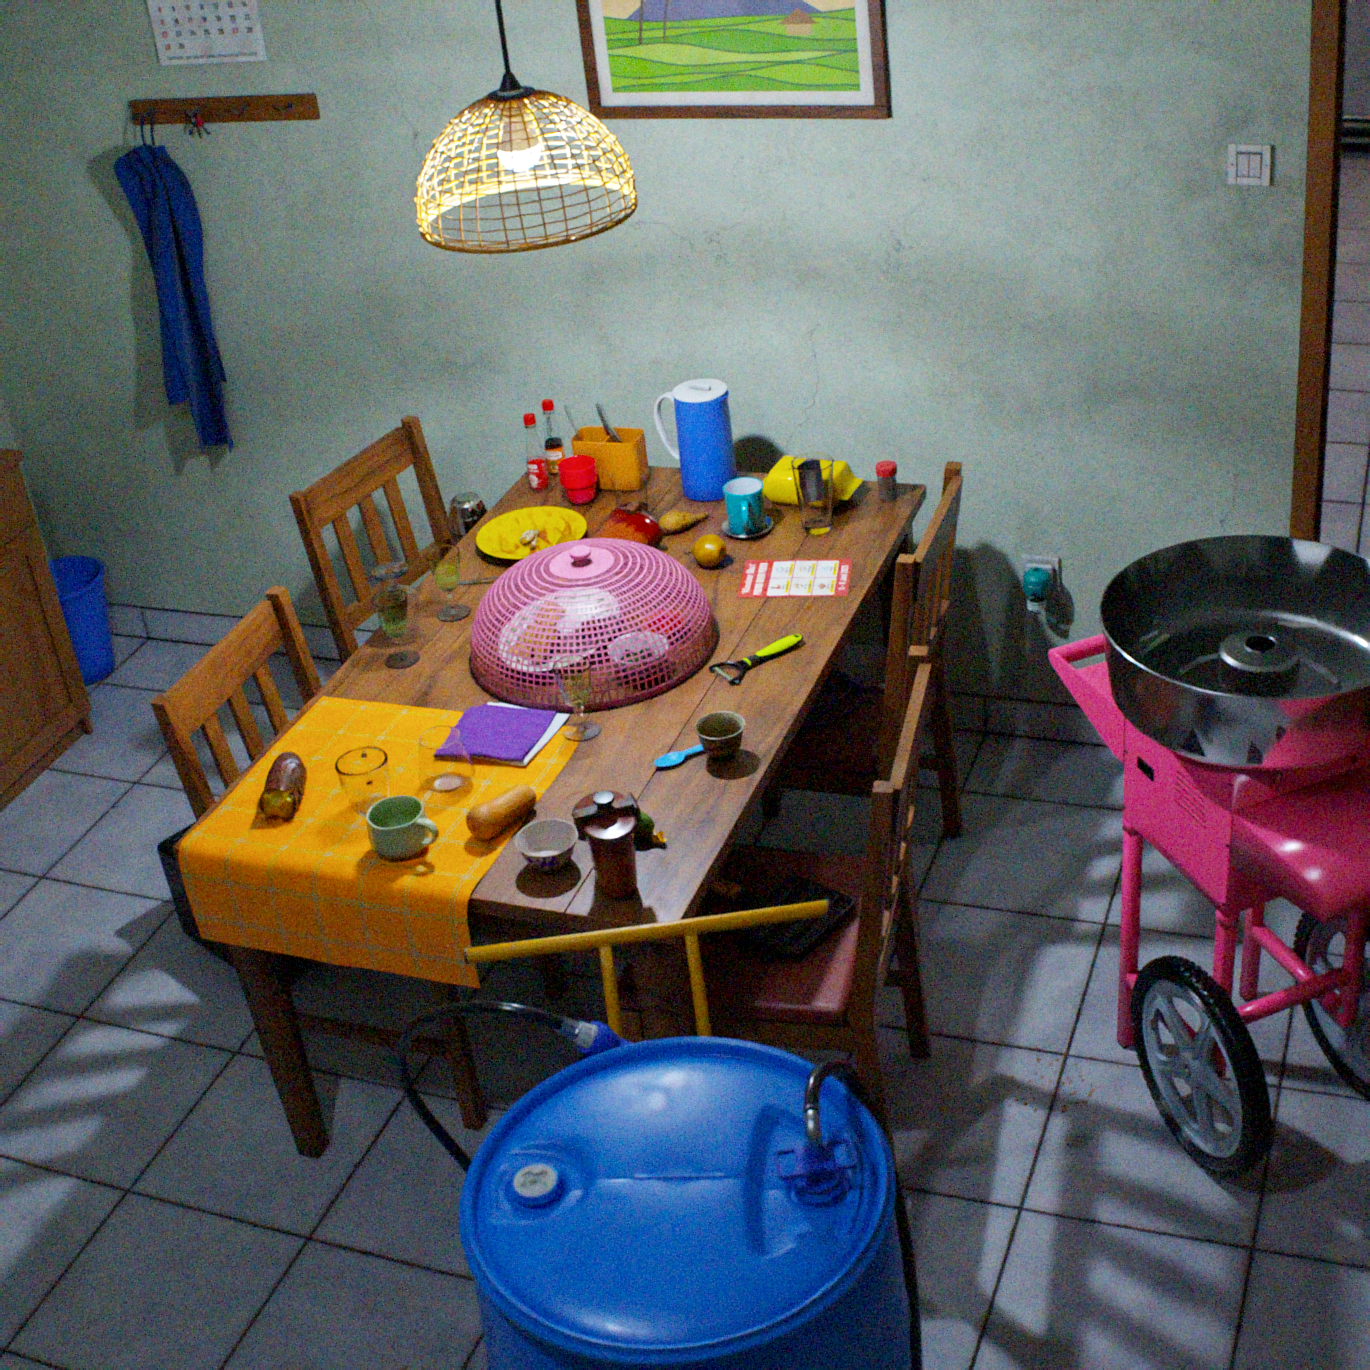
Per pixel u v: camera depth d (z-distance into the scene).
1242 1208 3.177
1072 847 4.099
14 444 5.151
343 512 4.059
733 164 3.992
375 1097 3.654
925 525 4.281
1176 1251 3.115
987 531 4.232
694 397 3.927
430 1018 2.469
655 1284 2.041
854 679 3.909
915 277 3.979
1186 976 3.136
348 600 5.013
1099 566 4.176
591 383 4.400
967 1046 3.605
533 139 3.069
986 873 4.056
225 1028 3.872
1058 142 3.718
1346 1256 3.057
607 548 3.519
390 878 2.995
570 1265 2.078
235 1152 3.556
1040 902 3.951
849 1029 3.078
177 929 4.179
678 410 3.955
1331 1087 3.394
